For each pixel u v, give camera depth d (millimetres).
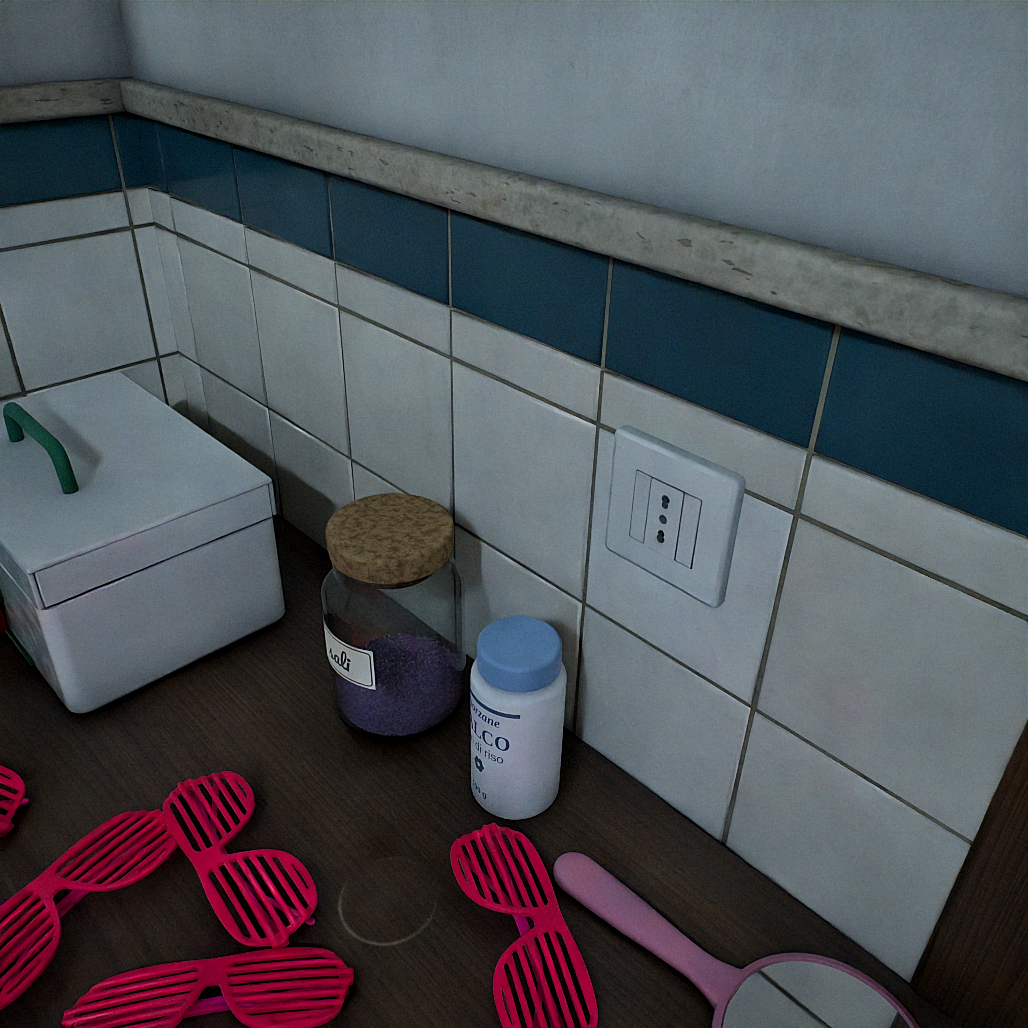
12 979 494
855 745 479
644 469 508
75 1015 470
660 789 616
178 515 644
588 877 547
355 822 591
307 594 795
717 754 561
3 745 640
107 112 805
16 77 764
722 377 456
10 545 605
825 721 488
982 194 349
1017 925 438
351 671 615
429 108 556
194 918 530
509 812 587
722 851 578
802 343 417
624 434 510
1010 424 362
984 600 399
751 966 501
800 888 550
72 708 653
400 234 606
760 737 529
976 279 362
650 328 479
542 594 635
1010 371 344
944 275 370
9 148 773
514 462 604
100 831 564
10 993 475
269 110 684
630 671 594
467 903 543
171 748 641
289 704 680
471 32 509
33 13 755
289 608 778
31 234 811
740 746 545
